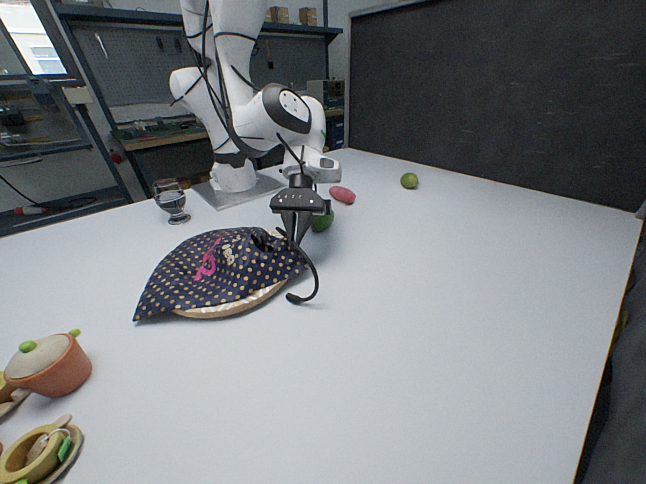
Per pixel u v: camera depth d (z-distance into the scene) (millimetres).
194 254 592
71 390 362
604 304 464
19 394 318
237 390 361
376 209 815
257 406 342
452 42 907
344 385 361
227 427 323
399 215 775
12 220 1567
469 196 870
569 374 362
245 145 542
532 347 399
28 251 683
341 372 377
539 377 360
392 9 1017
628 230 662
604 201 781
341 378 369
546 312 454
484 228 696
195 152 2464
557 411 324
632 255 577
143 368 393
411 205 829
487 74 869
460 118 988
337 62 3093
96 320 476
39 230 779
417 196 886
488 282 522
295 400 347
